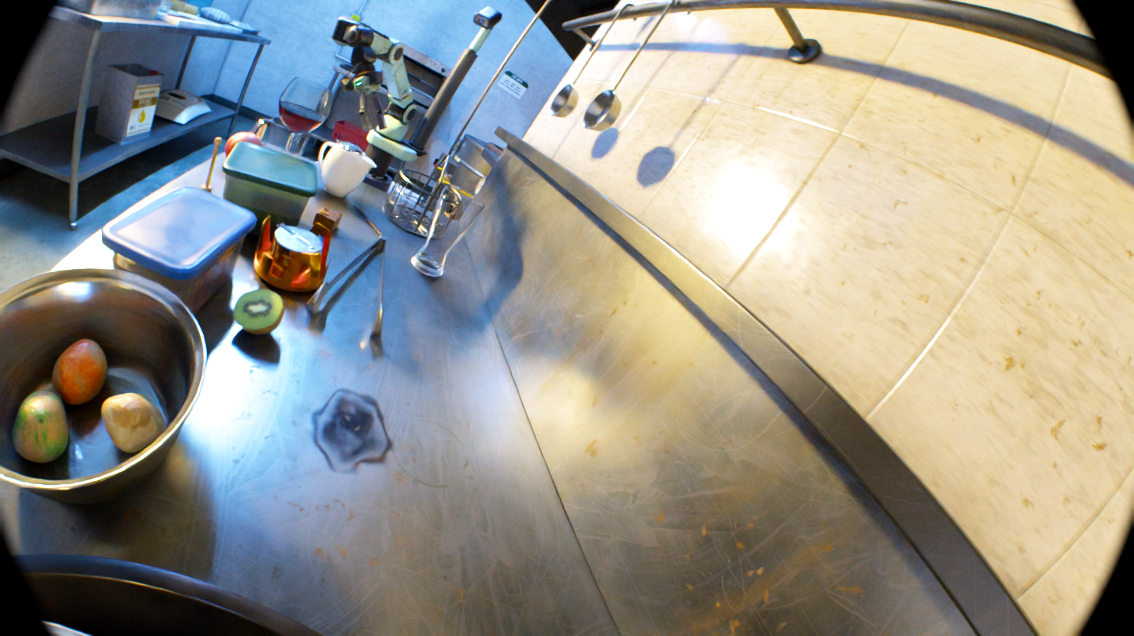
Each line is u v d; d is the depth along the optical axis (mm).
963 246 203
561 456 457
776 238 356
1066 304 124
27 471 77
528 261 672
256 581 172
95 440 140
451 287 726
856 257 283
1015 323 159
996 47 163
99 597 69
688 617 263
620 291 463
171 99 1271
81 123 539
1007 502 133
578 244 564
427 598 246
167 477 174
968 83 195
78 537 92
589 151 707
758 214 381
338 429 326
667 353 380
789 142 365
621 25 788
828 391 203
